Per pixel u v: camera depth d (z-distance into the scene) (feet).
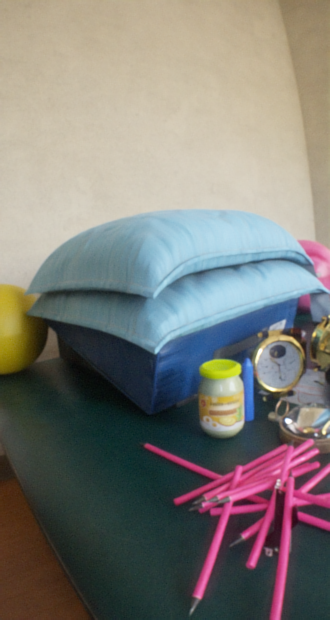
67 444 1.650
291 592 0.708
